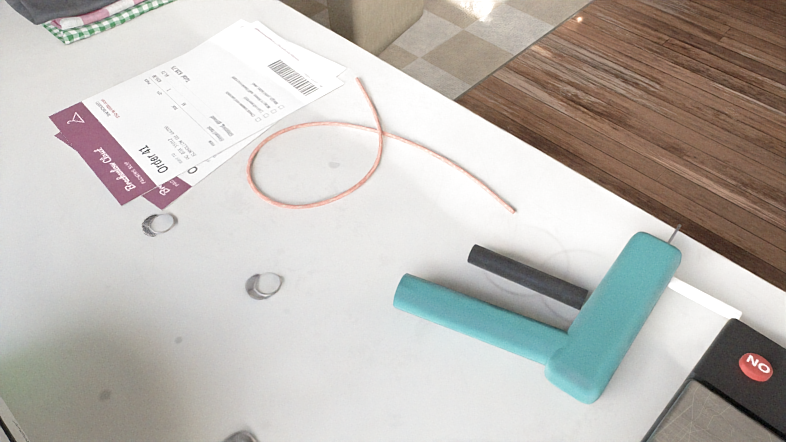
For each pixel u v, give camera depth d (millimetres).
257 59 582
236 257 436
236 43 600
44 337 398
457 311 379
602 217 454
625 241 439
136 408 366
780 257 1337
